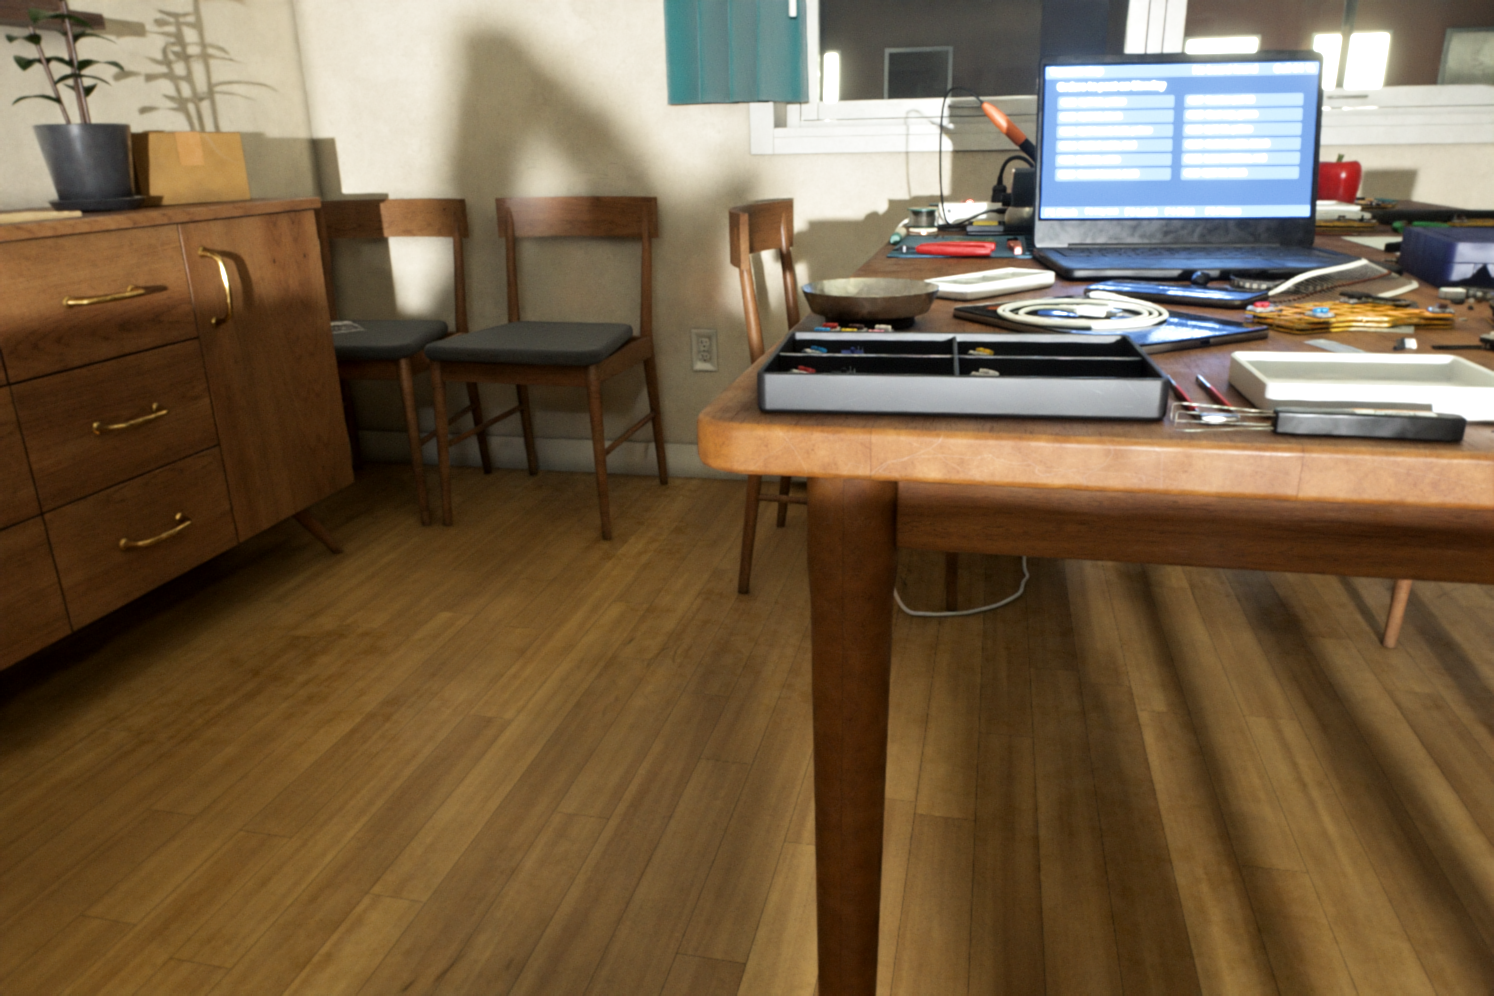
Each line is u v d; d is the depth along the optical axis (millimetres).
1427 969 1152
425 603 2147
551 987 1157
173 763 1598
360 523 2617
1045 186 1222
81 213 1687
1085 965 1171
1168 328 730
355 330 2653
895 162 2540
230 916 1274
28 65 1790
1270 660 1839
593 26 2593
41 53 1729
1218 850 1354
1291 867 1319
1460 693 1716
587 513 2653
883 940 1215
